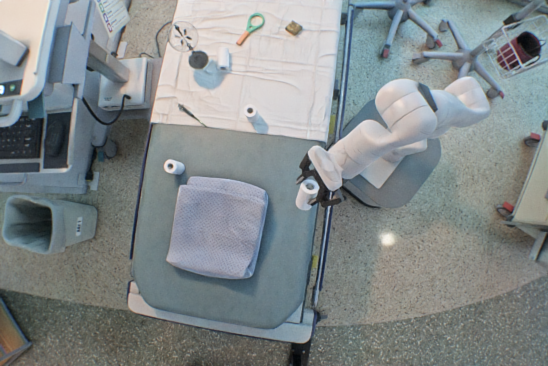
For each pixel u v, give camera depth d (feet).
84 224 5.041
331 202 1.983
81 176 5.290
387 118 1.389
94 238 5.431
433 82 5.355
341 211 5.267
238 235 3.062
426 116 1.273
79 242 5.440
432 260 5.130
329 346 5.104
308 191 2.169
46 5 1.962
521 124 5.220
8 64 1.962
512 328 4.948
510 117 5.240
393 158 4.019
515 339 4.926
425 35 5.427
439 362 4.980
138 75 4.602
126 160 5.507
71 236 4.676
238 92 3.266
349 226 5.242
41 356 5.311
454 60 4.981
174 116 3.280
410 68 5.393
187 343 5.215
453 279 5.086
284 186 3.181
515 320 4.957
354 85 5.415
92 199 5.487
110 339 5.279
